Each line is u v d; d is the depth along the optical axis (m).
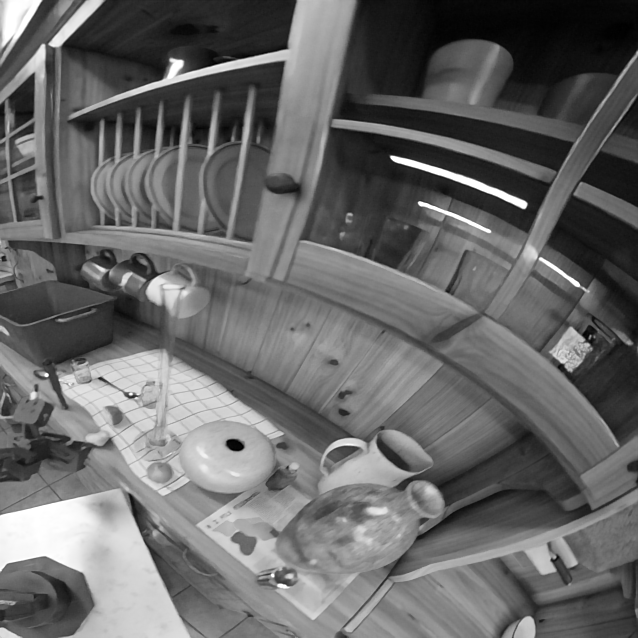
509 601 0.379
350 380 0.565
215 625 1.120
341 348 0.526
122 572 0.534
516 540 0.223
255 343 0.690
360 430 0.634
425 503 0.245
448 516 0.453
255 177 0.239
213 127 0.117
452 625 0.372
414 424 0.509
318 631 0.394
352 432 0.657
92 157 0.255
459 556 0.318
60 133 0.154
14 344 0.763
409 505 0.232
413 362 0.426
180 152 0.187
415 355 0.413
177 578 1.251
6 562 0.527
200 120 0.149
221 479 0.456
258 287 0.551
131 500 0.724
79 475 1.247
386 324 0.201
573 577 0.240
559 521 0.162
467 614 0.381
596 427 0.079
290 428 0.666
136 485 0.556
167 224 0.388
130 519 0.604
